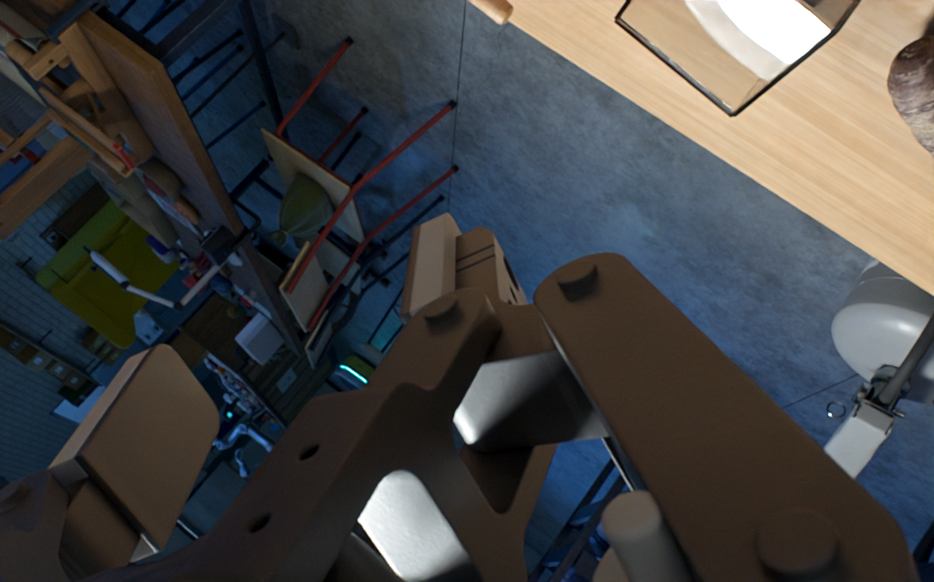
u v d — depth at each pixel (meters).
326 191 2.575
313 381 8.170
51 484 0.117
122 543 0.125
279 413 7.838
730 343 2.611
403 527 0.088
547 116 2.259
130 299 5.822
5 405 7.551
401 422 0.081
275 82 3.402
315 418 0.083
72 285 5.575
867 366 1.056
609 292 0.088
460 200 3.117
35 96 1.979
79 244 5.907
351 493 0.073
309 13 2.704
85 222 6.509
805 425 2.724
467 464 0.107
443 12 2.188
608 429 0.073
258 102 3.741
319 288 2.602
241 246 2.650
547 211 2.715
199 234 3.015
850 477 0.052
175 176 2.422
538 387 0.097
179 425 0.149
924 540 2.620
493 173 2.753
